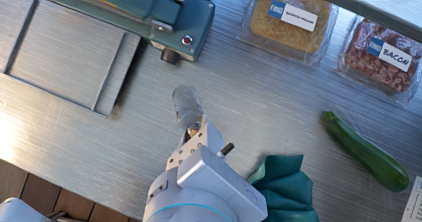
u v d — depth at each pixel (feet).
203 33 2.467
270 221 2.496
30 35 2.554
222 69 2.710
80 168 2.694
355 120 2.696
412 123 2.693
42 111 2.707
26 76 2.546
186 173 1.457
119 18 2.554
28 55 2.550
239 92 2.705
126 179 2.691
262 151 2.692
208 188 1.469
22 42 2.553
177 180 1.472
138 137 2.699
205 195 1.447
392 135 2.691
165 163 2.693
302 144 2.693
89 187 2.690
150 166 2.693
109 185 2.690
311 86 2.704
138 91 2.708
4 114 2.708
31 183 5.574
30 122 2.705
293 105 2.701
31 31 2.554
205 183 1.462
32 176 5.576
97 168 2.694
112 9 2.509
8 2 2.732
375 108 2.698
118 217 5.553
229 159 2.692
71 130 2.702
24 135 2.703
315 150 2.691
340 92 2.702
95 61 2.546
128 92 2.708
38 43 2.552
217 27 2.719
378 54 2.597
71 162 2.696
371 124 2.694
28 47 2.551
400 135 2.691
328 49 2.711
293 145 2.693
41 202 5.565
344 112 2.698
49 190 5.570
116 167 2.693
